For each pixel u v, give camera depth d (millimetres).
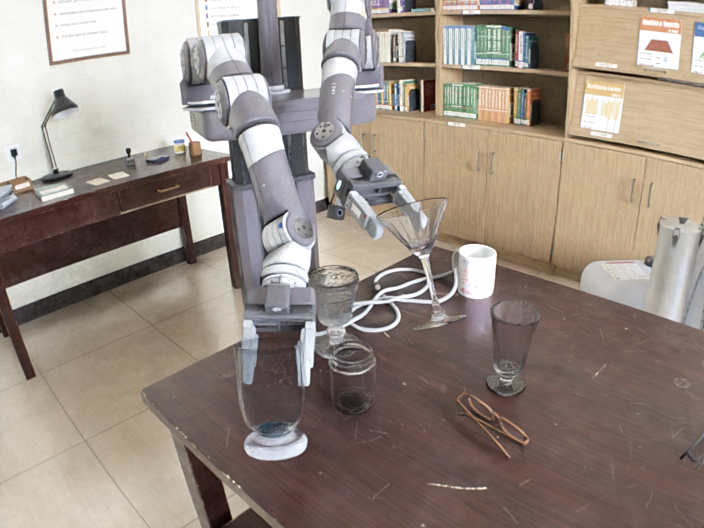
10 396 1961
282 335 1002
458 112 3082
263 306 697
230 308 2642
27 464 1604
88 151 2584
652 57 2053
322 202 3985
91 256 2698
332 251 3277
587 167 2453
